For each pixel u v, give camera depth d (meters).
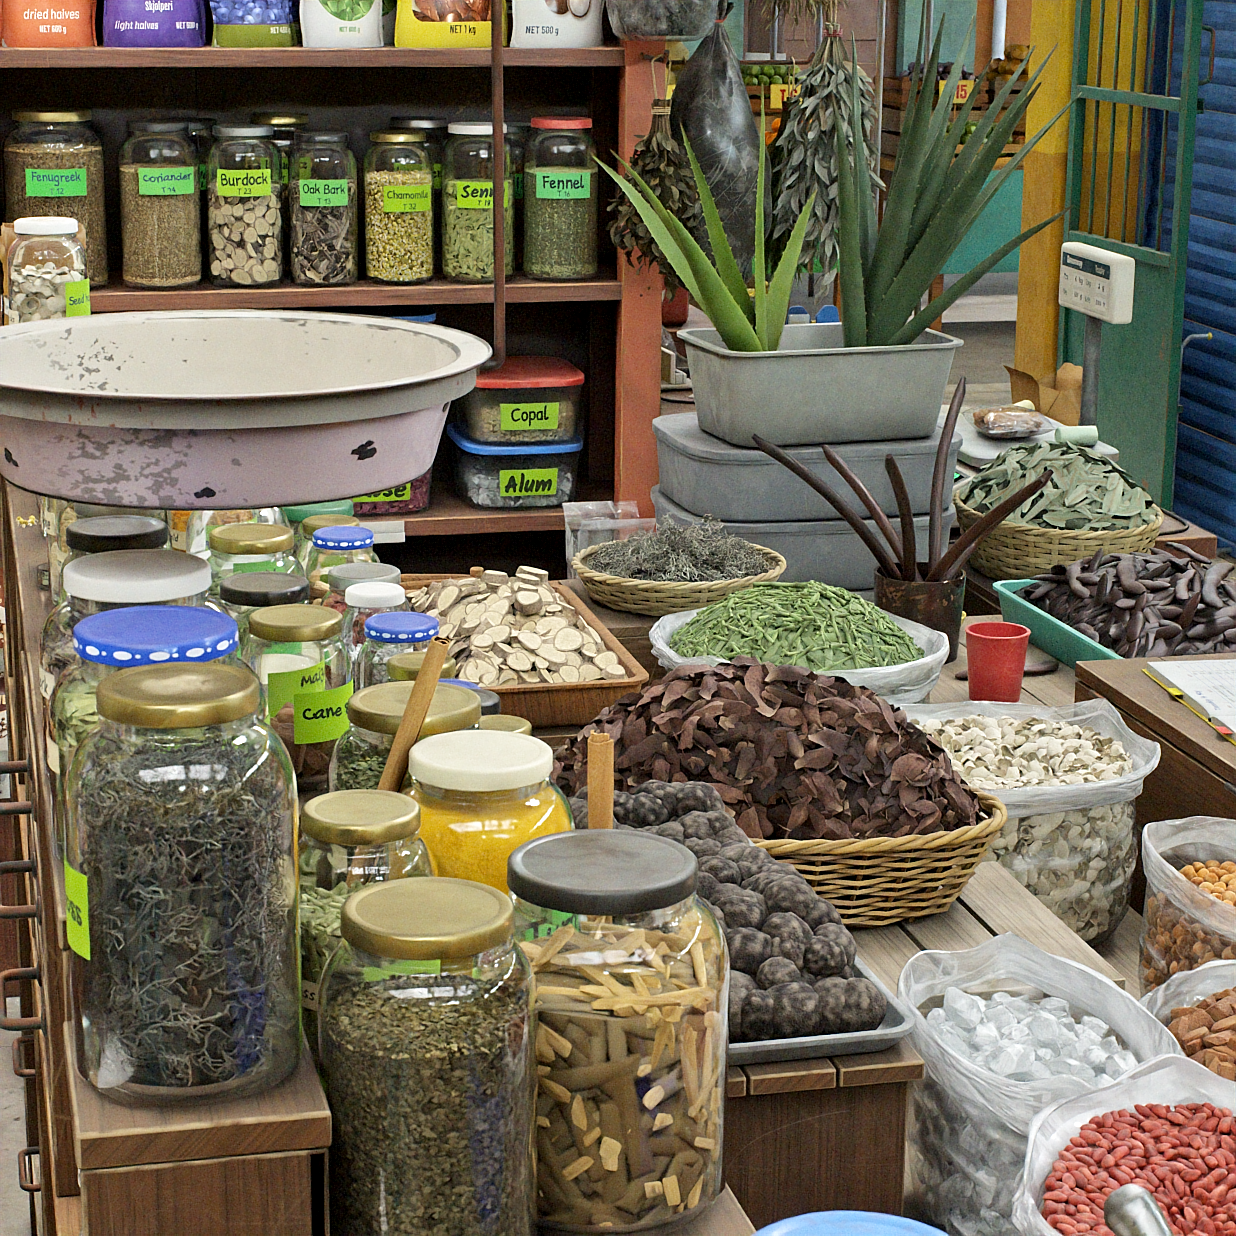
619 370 4.643
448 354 1.761
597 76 4.760
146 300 4.419
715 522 3.270
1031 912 2.418
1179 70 8.246
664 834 2.135
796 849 2.308
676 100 4.593
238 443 1.582
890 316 3.558
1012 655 3.085
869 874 2.335
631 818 2.147
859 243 3.602
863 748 2.354
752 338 3.501
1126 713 2.870
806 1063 1.825
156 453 1.582
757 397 3.463
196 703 1.348
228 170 4.411
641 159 4.437
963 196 3.484
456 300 4.539
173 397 1.545
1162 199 7.821
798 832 2.327
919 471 3.539
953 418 3.401
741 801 2.330
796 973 1.853
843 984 1.846
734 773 2.338
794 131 4.684
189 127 4.430
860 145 3.607
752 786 2.333
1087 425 4.216
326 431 1.600
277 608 2.062
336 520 2.764
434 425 1.686
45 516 2.117
